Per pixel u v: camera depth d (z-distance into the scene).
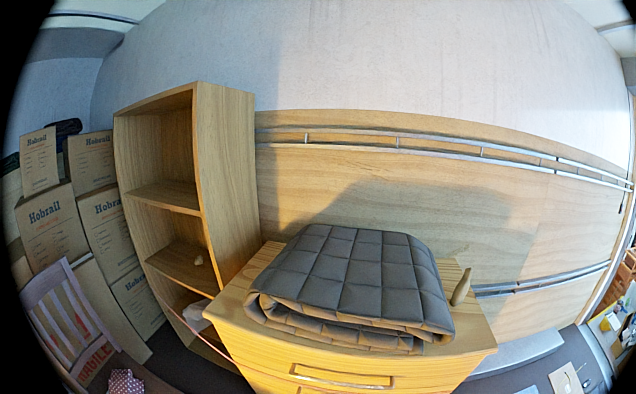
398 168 0.682
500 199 0.641
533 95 0.517
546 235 0.629
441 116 0.617
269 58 0.654
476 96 0.574
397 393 0.397
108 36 0.583
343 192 0.734
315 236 0.621
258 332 0.384
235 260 0.619
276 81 0.674
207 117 0.452
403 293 0.392
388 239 0.624
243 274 0.581
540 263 0.663
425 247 0.626
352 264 0.498
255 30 0.629
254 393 0.686
